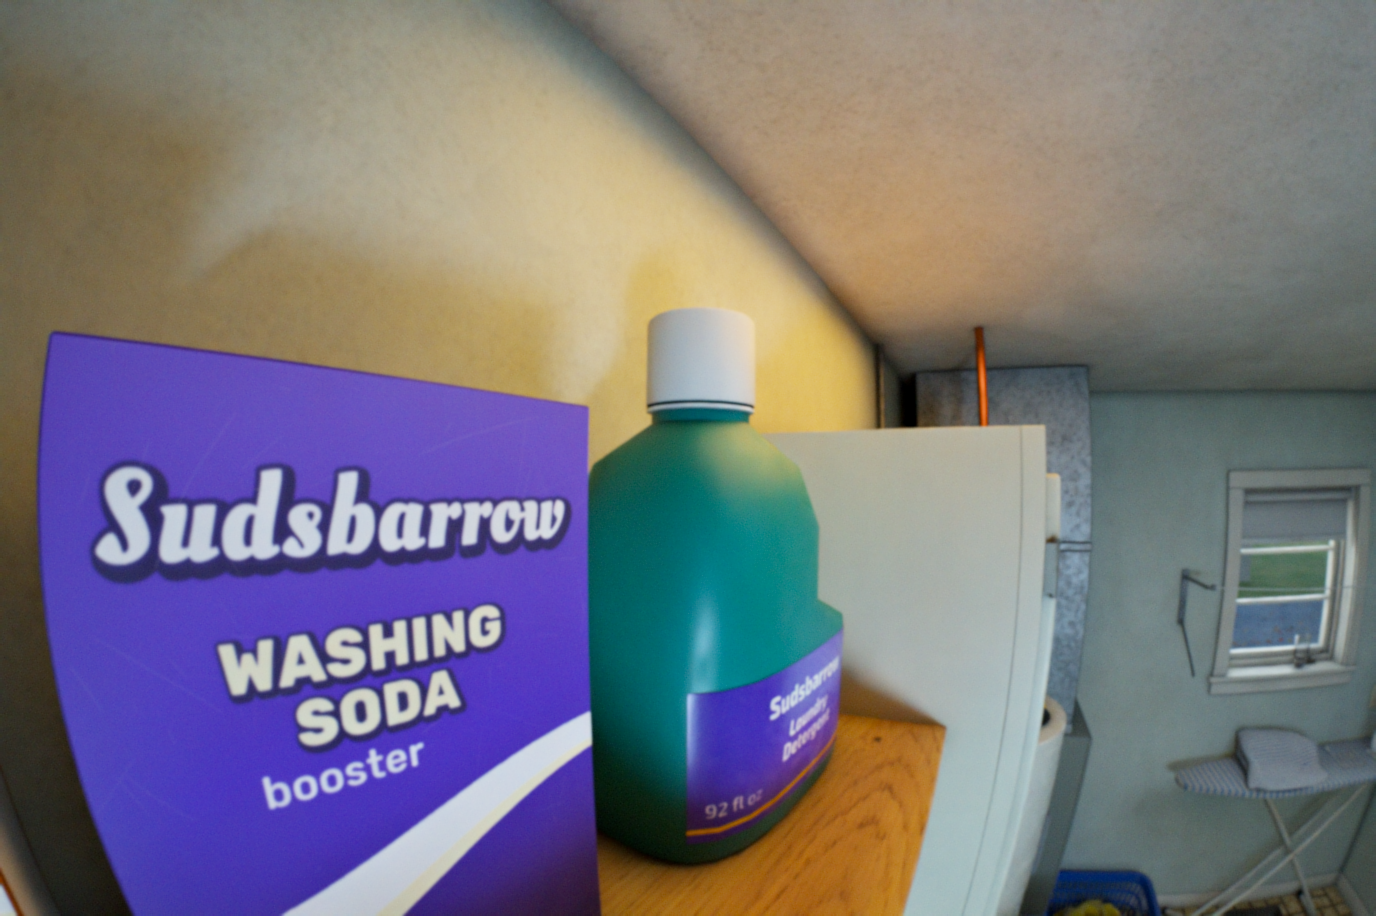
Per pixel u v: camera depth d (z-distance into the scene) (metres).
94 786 0.058
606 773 0.254
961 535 0.390
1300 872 0.942
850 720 0.412
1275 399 1.461
